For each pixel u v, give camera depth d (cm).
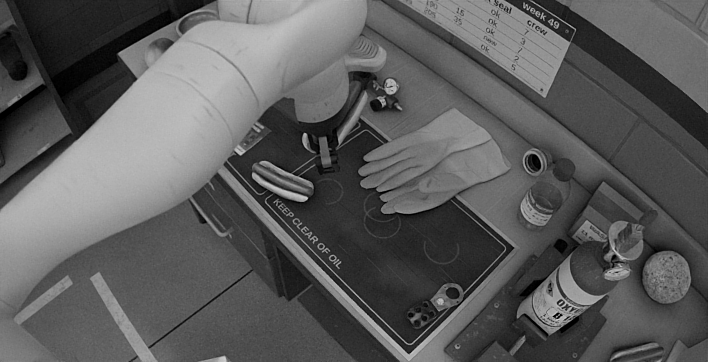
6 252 18.0
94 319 161.5
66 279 169.4
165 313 166.0
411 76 112.0
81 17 203.9
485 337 76.8
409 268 84.7
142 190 21.9
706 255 77.5
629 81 76.3
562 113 93.9
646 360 72.3
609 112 84.0
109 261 175.8
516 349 70.6
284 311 170.0
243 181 93.4
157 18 241.6
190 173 23.5
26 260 19.1
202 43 24.7
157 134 21.9
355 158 97.7
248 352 160.4
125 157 21.1
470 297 81.9
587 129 90.9
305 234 87.6
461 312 80.4
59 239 20.2
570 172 76.4
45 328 156.6
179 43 25.1
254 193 92.0
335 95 44.2
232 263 179.4
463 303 81.2
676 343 75.5
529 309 72.9
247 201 90.9
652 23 65.8
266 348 161.7
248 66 25.4
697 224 78.8
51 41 198.6
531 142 101.9
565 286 61.7
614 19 71.5
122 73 235.4
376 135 101.3
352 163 97.0
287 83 28.9
